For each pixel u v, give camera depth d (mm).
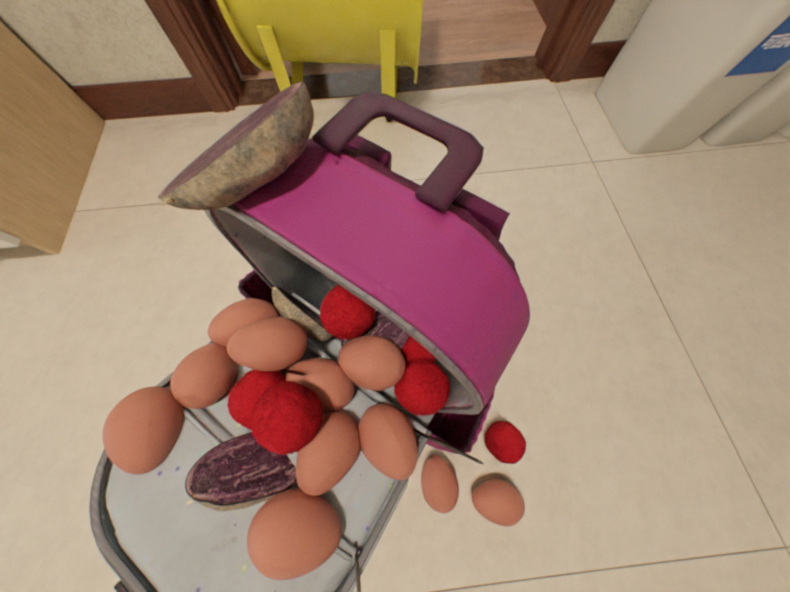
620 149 693
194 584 210
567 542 417
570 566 408
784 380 495
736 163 671
